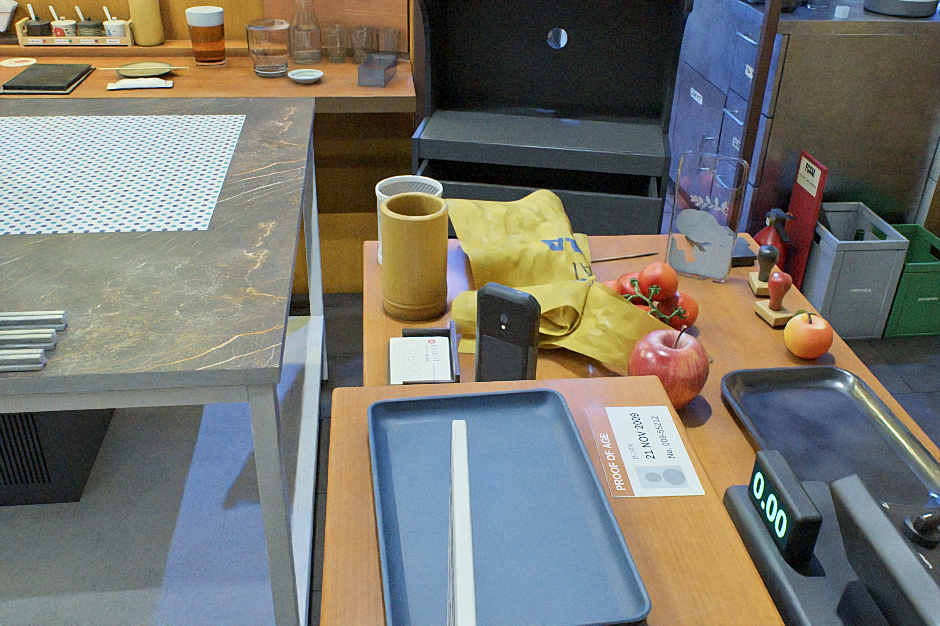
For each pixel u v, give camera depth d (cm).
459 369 87.2
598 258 116.1
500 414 56.6
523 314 79.6
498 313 81.1
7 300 125.0
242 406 201.8
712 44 319.4
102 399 113.0
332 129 268.7
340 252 289.2
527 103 235.5
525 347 81.1
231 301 126.6
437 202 99.6
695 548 47.5
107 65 257.9
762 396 89.4
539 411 57.0
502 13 228.7
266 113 201.7
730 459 80.9
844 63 270.7
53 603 151.5
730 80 304.3
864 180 291.3
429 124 218.0
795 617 53.4
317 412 200.8
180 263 136.3
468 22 231.0
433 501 49.5
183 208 154.2
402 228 95.3
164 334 118.4
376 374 91.3
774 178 287.4
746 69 291.0
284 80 249.4
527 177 232.3
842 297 271.2
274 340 117.8
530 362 81.7
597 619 42.6
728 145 307.7
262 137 187.5
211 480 179.7
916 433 85.1
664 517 49.5
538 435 54.9
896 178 292.2
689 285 110.2
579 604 43.4
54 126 189.6
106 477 179.6
